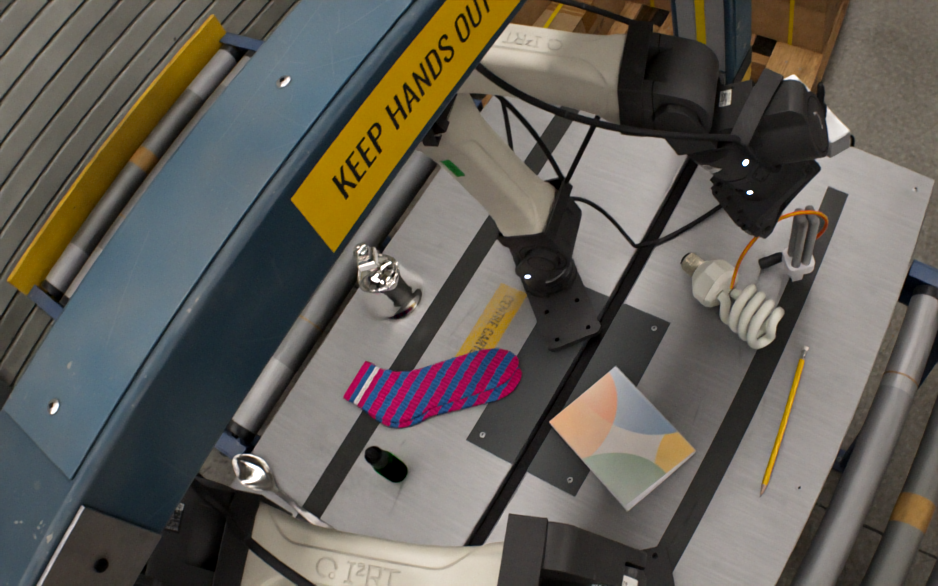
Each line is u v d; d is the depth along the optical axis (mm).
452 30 399
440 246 1070
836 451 825
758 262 950
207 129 366
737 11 825
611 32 2188
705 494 843
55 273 1249
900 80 2033
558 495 883
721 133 617
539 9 2027
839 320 891
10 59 1480
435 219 1092
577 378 956
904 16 2133
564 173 1076
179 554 436
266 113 360
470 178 792
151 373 314
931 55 2047
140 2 1731
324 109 353
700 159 652
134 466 320
